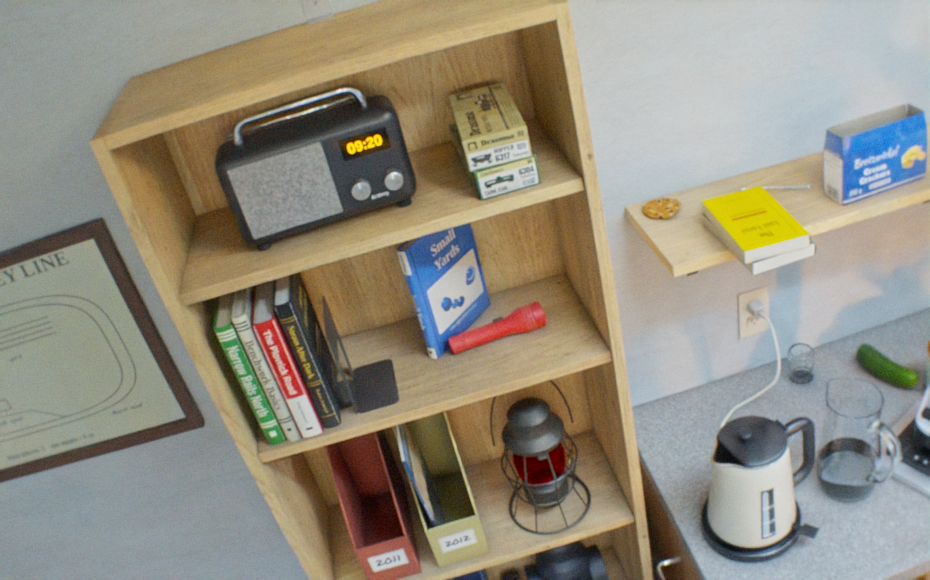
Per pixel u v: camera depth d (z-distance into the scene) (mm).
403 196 1162
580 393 1682
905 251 1687
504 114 1148
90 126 1240
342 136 1095
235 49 1183
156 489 1636
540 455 1429
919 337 1710
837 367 1700
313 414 1266
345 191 1136
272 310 1193
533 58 1222
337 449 1594
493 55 1291
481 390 1297
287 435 1283
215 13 1193
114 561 1721
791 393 1671
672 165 1474
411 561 1494
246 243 1201
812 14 1368
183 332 1132
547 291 1484
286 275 1131
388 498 1692
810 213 1343
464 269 1405
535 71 1238
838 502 1413
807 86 1440
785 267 1644
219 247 1211
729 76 1403
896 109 1335
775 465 1269
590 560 1712
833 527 1371
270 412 1260
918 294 1761
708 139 1460
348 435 1294
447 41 995
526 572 1719
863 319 1764
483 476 1693
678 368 1726
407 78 1284
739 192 1363
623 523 1527
